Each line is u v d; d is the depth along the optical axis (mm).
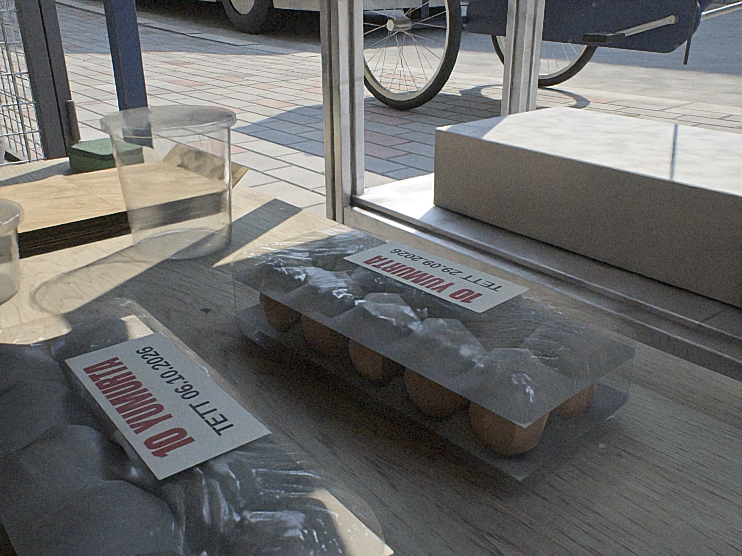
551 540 343
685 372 485
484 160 843
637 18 2050
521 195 811
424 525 352
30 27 1220
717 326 614
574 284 725
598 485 379
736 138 822
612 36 2012
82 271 657
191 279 638
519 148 796
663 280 696
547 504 366
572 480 383
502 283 453
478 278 461
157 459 292
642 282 701
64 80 1279
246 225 773
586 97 2633
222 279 637
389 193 989
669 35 1993
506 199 830
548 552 336
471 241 818
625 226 714
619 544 341
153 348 378
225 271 654
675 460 398
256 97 2698
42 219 727
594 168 726
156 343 383
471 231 842
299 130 2131
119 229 755
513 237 822
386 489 377
